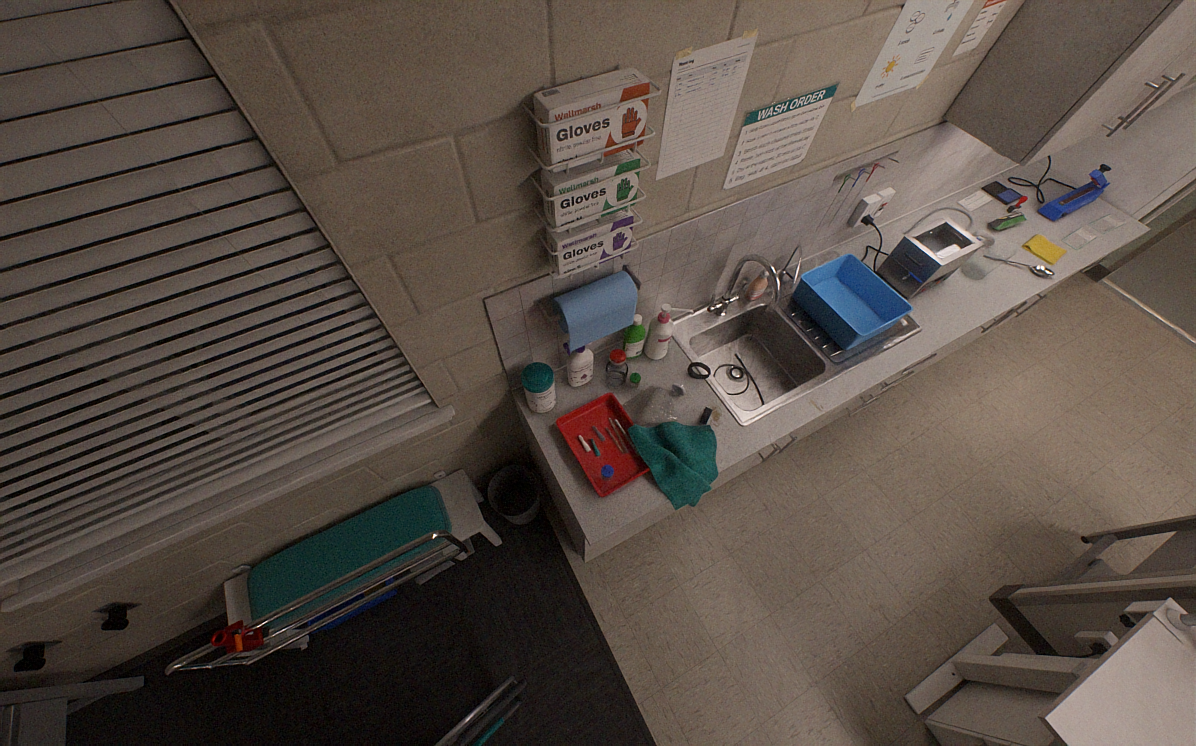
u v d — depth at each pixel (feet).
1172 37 3.830
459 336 4.013
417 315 3.575
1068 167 7.193
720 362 6.131
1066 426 8.230
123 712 5.994
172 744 5.828
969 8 3.840
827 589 6.816
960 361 8.938
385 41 2.076
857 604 6.715
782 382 5.977
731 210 4.464
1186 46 4.149
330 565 5.333
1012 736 4.831
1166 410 8.412
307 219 2.650
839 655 6.382
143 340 2.759
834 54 3.504
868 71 3.852
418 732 5.909
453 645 6.411
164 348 2.852
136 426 3.234
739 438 4.894
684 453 4.545
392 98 2.273
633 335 4.972
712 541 7.159
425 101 2.358
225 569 5.333
